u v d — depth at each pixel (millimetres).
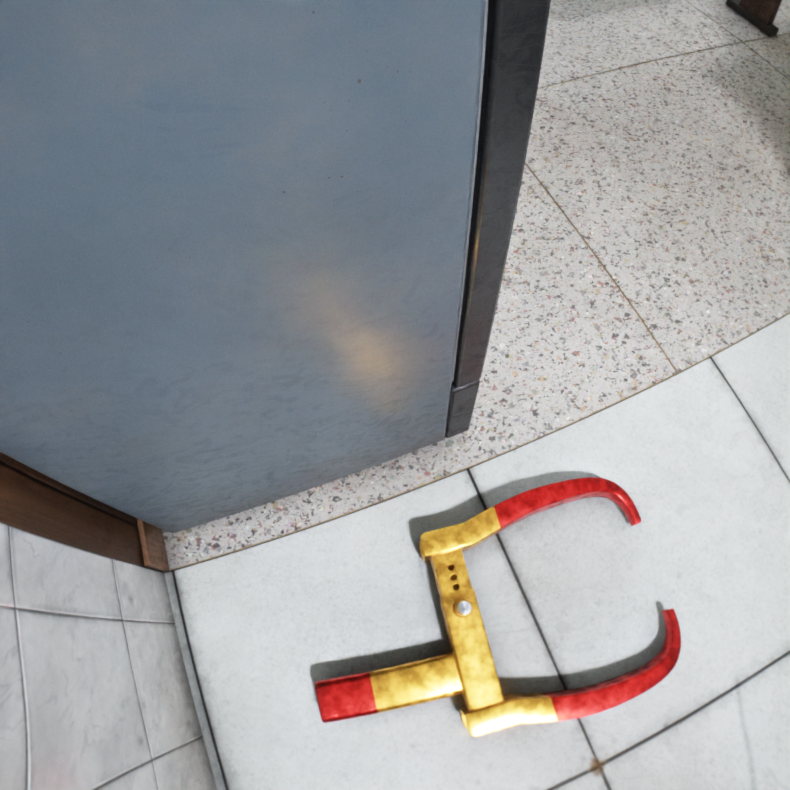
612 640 784
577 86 1627
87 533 721
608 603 822
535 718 670
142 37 262
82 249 358
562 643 794
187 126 315
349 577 902
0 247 329
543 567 875
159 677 720
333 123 351
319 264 462
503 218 501
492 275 576
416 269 518
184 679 795
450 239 498
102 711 541
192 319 462
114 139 303
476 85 365
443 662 751
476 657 743
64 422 522
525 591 855
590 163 1425
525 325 1161
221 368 540
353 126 358
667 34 1786
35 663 474
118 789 493
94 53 258
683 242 1244
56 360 441
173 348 486
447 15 313
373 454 925
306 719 762
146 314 436
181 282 421
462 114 382
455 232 492
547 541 901
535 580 864
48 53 248
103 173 318
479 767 692
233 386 576
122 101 286
